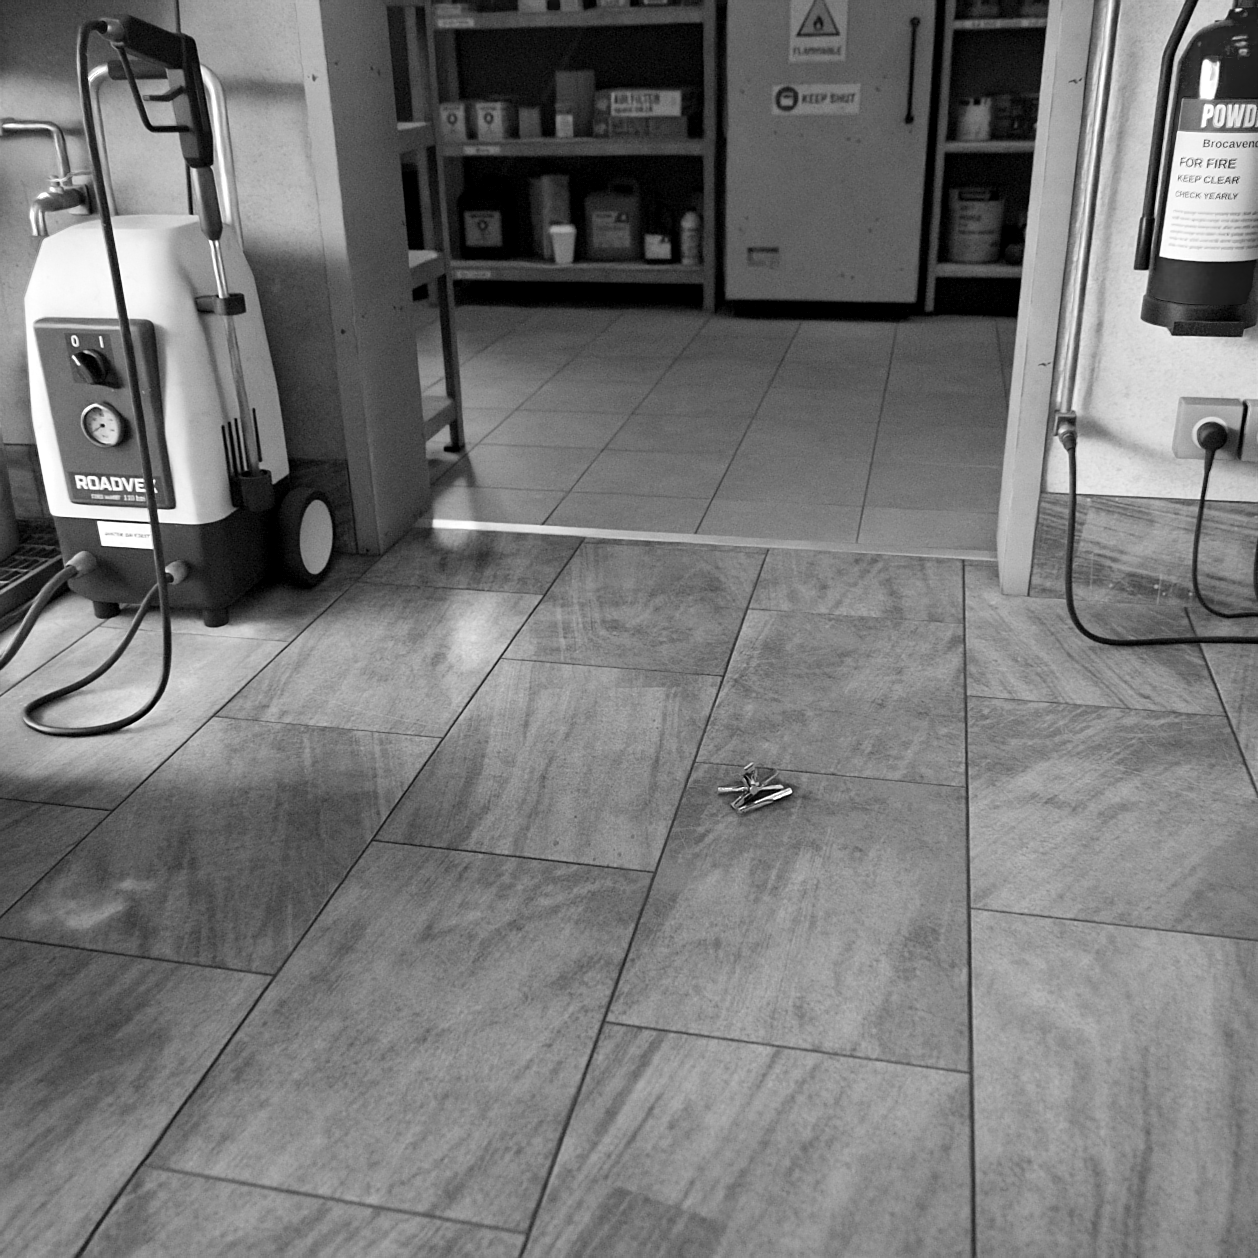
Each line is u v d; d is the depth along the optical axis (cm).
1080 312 194.2
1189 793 161.1
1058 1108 115.3
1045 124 193.1
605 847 153.6
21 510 254.6
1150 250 181.3
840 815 158.6
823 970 132.8
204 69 200.6
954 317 419.1
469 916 142.4
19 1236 105.7
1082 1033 123.7
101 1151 113.6
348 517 238.9
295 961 136.2
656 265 439.8
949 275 413.0
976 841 152.8
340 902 145.3
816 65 387.2
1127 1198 106.3
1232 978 130.1
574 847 153.8
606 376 360.1
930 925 139.0
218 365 200.4
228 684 194.8
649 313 437.2
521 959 135.6
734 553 237.7
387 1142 113.7
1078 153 188.5
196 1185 109.9
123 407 196.5
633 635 206.8
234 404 205.2
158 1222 106.6
